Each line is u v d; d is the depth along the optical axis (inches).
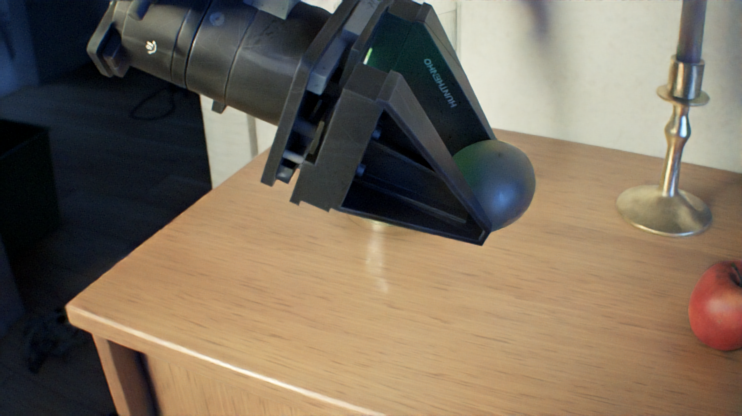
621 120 30.66
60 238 86.22
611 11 28.64
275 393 19.70
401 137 13.39
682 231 24.74
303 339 20.96
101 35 13.32
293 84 12.26
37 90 132.73
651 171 29.09
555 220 26.06
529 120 32.59
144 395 25.48
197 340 20.99
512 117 32.88
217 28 13.13
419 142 12.58
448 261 24.10
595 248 24.43
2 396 62.45
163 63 13.61
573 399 18.45
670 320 20.95
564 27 29.85
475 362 19.89
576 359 19.77
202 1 13.15
